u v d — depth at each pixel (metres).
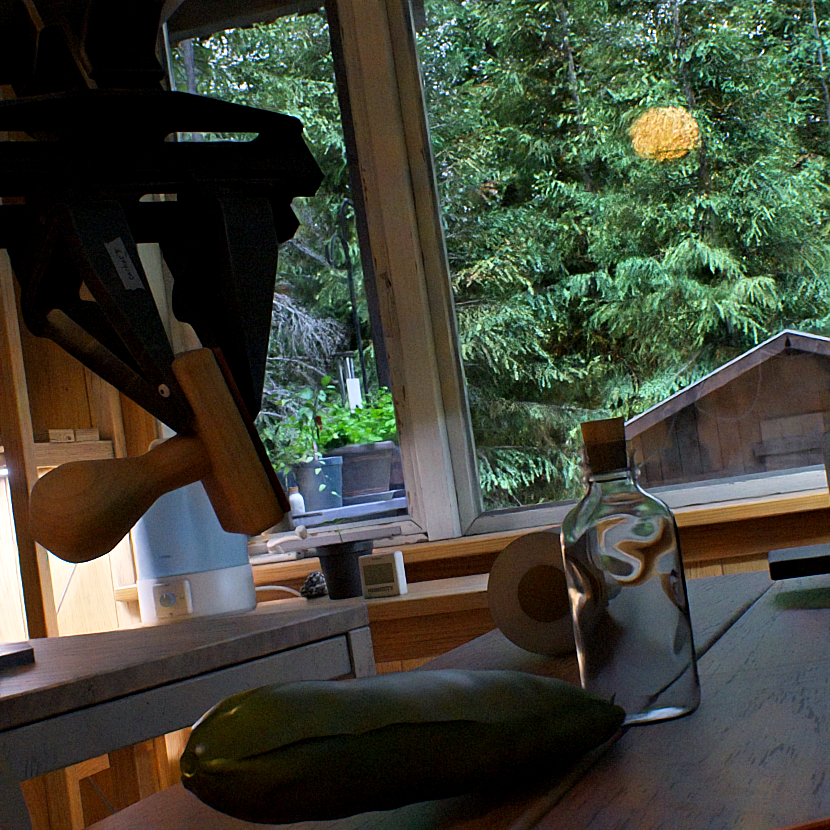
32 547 2.495
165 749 2.784
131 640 1.112
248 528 0.530
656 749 0.494
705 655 0.699
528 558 0.782
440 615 2.262
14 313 2.533
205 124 0.587
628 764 0.476
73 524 0.504
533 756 0.462
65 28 0.565
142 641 1.086
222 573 2.467
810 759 0.445
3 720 0.826
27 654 1.036
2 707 0.827
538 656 0.786
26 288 0.553
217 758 0.387
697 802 0.412
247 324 0.546
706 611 0.884
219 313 0.574
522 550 0.783
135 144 0.579
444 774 0.432
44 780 2.892
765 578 1.036
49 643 1.209
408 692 0.434
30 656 1.038
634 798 0.428
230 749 0.388
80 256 0.522
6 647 1.085
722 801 0.409
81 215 0.524
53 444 2.597
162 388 0.523
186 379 0.521
